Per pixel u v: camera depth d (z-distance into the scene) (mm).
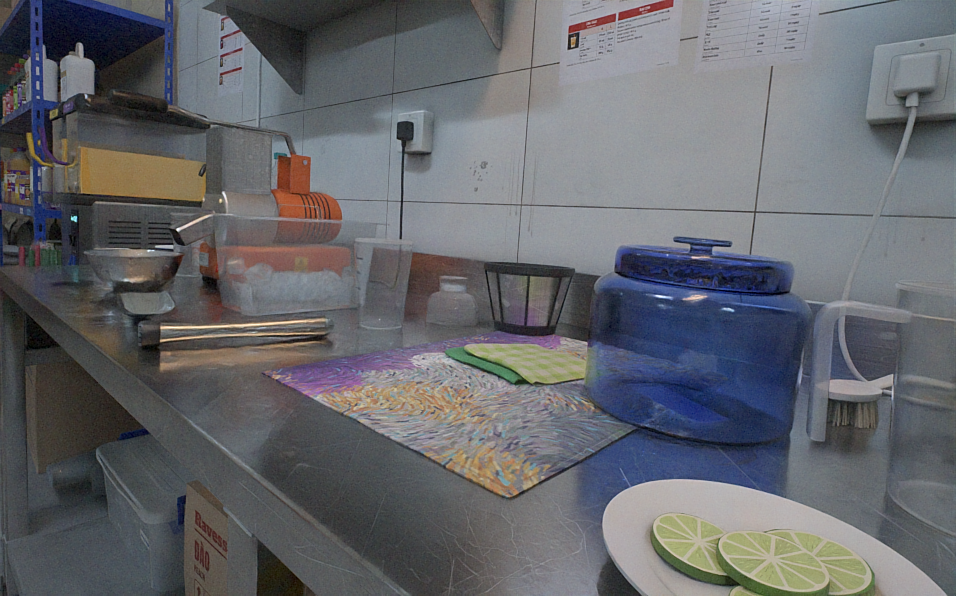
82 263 1624
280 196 1118
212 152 1049
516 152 992
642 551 249
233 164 1035
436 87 1134
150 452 1276
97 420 1621
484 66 1040
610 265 868
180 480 1155
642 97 823
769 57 702
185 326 599
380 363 576
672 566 249
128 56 2613
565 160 920
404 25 1198
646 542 259
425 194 1167
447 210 1122
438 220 1142
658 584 225
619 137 851
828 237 663
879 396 476
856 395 466
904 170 611
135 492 1092
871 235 634
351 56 1340
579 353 674
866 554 252
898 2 611
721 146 746
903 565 241
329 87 1411
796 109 683
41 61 1848
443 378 536
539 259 964
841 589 227
